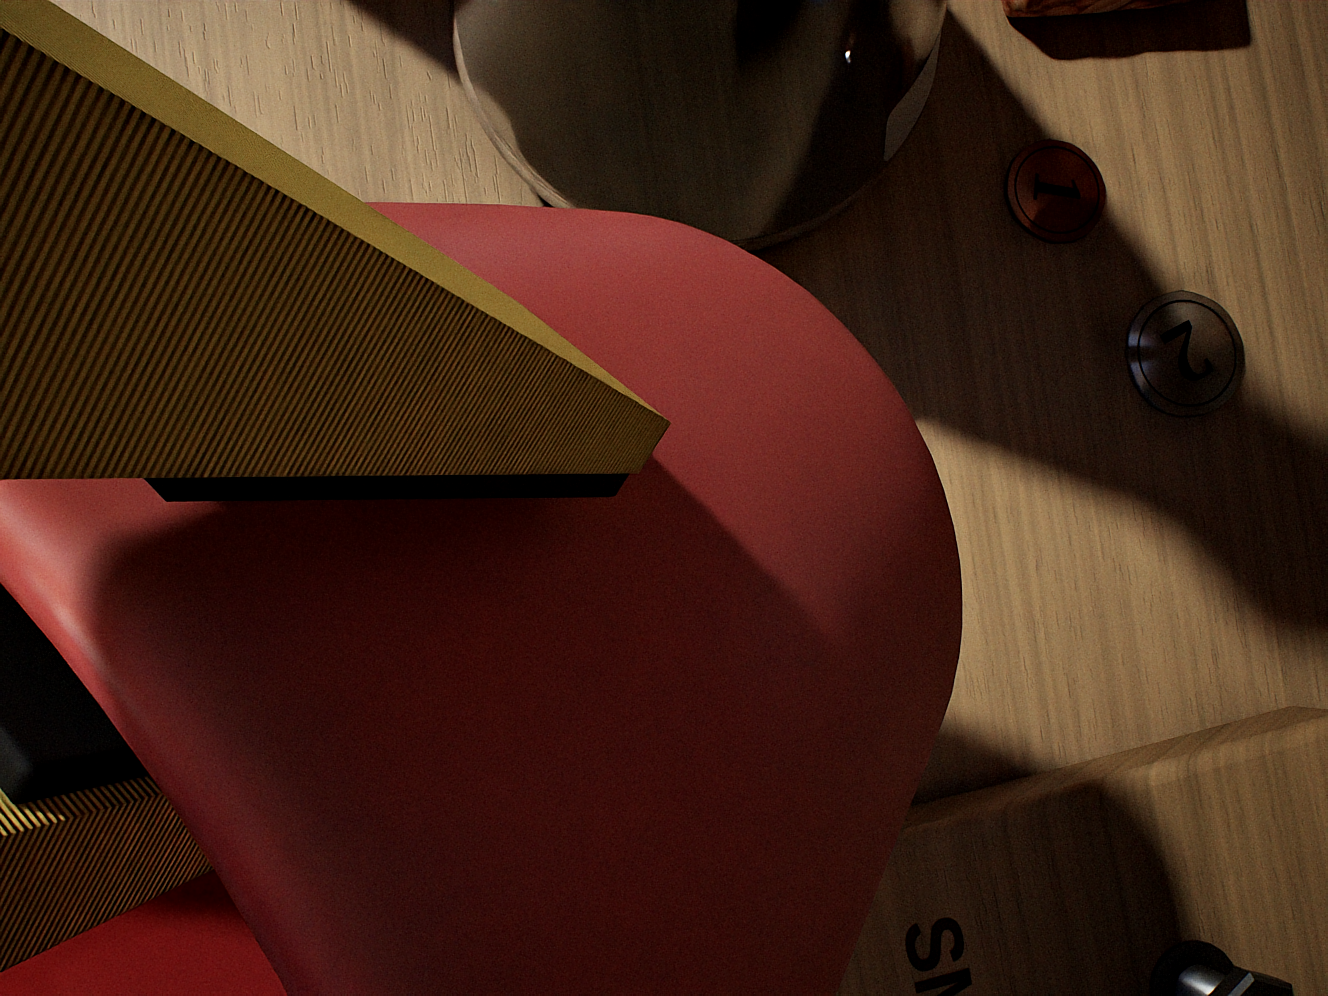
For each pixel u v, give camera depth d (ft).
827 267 0.821
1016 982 0.726
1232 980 0.675
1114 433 0.836
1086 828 0.737
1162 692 0.829
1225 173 0.857
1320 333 0.858
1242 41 0.865
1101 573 0.829
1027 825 0.733
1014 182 0.833
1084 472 0.832
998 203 0.837
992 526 0.823
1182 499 0.839
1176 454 0.840
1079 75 0.849
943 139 0.835
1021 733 0.817
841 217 0.824
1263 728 0.775
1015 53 0.845
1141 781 0.743
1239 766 0.749
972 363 0.828
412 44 0.801
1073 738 0.820
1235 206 0.856
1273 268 0.857
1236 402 0.847
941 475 0.821
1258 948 0.744
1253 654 0.838
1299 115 0.866
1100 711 0.824
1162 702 0.829
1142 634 0.830
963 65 0.840
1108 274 0.842
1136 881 0.738
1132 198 0.848
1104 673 0.825
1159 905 0.739
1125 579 0.831
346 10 0.797
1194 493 0.840
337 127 0.792
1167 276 0.847
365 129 0.794
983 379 0.828
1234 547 0.841
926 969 0.720
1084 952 0.732
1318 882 0.751
